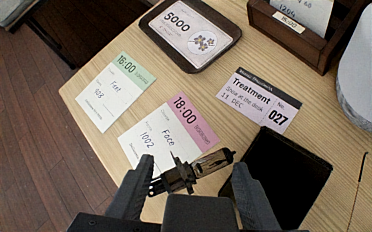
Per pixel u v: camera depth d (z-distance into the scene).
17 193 1.423
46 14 2.056
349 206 0.294
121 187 0.198
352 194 0.298
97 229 0.132
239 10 0.463
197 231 0.104
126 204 0.176
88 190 1.296
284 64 0.397
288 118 0.363
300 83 0.378
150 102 0.440
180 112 0.415
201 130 0.394
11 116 1.691
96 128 0.451
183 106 0.417
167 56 0.467
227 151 0.264
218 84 0.417
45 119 1.571
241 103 0.392
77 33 1.802
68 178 1.358
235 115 0.389
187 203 0.124
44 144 1.497
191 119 0.405
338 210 0.297
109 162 0.418
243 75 0.409
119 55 0.499
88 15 1.850
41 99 1.652
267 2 0.408
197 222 0.110
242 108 0.389
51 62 1.767
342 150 0.324
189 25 0.475
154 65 0.467
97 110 0.463
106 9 1.812
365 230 0.275
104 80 0.485
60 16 1.968
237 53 0.429
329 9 0.308
